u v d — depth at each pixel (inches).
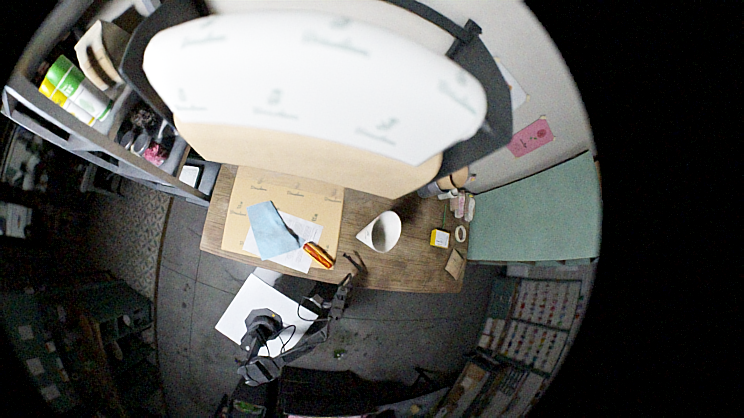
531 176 11.15
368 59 5.31
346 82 6.58
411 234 29.04
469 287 57.63
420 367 51.96
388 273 28.09
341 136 10.88
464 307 55.96
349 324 58.68
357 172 15.03
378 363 54.57
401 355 54.50
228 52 5.95
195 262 63.67
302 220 29.91
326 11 9.24
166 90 8.18
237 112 10.36
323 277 28.38
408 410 27.77
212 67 6.70
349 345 57.04
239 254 29.25
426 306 58.04
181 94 8.69
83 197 58.14
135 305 50.42
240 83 7.75
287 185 30.93
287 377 46.62
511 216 16.68
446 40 6.91
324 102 8.23
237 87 8.07
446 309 56.87
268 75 7.06
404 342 55.70
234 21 4.96
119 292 51.57
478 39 3.74
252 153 16.11
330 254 28.88
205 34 5.23
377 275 28.12
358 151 12.31
